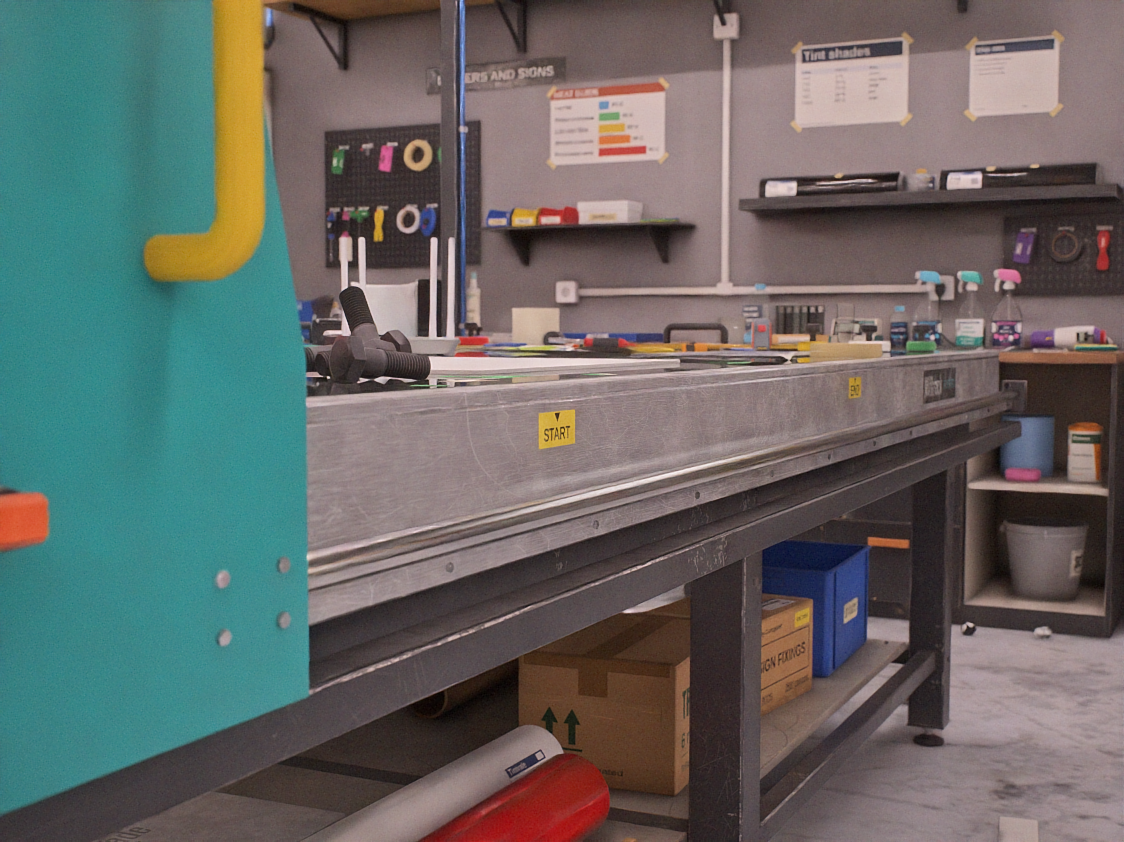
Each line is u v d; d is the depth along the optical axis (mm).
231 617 733
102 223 643
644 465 1398
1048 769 3082
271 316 755
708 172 5538
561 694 2223
